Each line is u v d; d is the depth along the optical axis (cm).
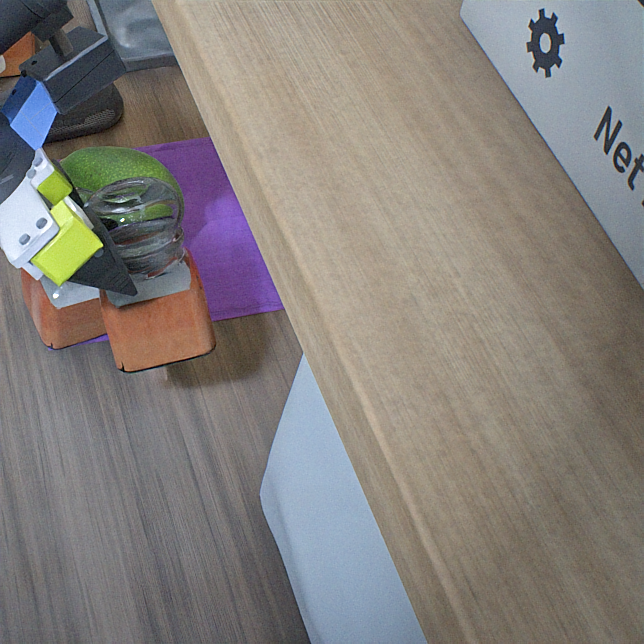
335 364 23.2
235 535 58.8
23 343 68.3
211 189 78.0
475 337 23.1
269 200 26.2
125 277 54.4
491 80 29.4
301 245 25.0
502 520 20.0
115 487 61.0
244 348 68.0
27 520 59.5
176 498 60.5
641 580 19.1
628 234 24.2
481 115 28.3
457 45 30.5
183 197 71.9
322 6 31.8
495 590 19.0
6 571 57.4
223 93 29.0
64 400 65.2
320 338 23.9
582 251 24.8
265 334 68.8
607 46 24.1
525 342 23.0
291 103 28.7
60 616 55.6
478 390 22.1
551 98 26.8
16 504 60.2
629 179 23.9
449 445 21.2
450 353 22.8
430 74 29.5
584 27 25.0
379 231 25.3
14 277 72.2
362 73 29.6
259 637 54.7
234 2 32.0
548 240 25.1
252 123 28.1
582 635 18.4
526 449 21.1
